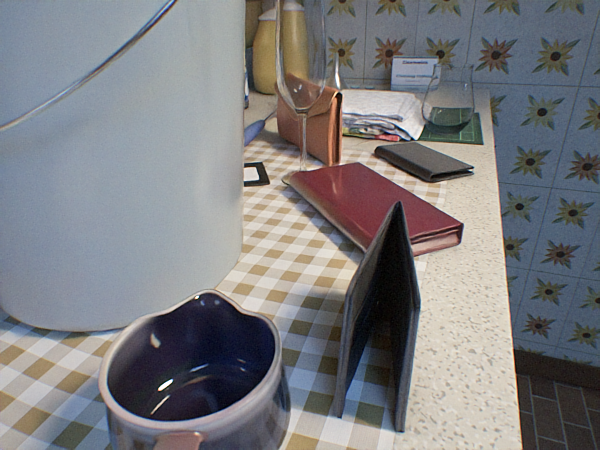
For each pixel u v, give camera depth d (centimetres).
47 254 26.1
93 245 26.3
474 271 37.0
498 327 30.7
